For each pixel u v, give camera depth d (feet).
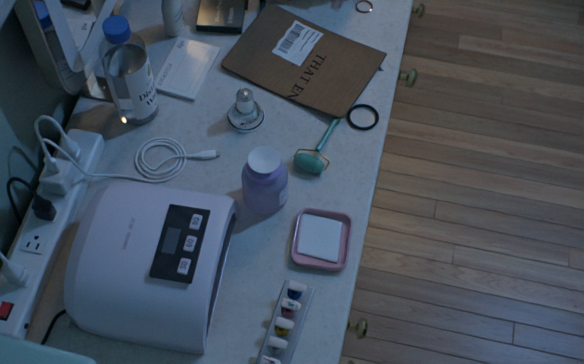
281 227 3.236
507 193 6.177
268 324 3.022
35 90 3.287
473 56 6.883
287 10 3.845
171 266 2.811
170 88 3.573
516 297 5.731
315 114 3.526
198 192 3.086
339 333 3.003
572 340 5.565
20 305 2.952
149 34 3.768
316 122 3.504
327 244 3.175
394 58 3.690
